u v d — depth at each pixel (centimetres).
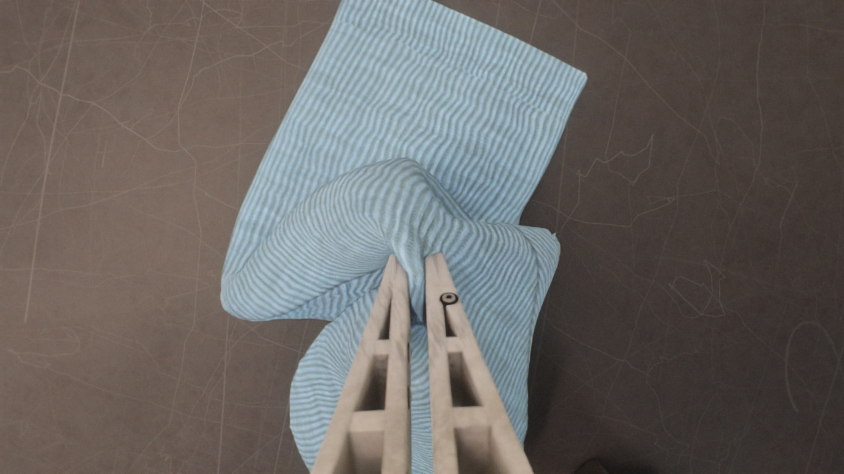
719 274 18.5
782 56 17.7
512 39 16.9
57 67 17.2
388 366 7.6
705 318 18.7
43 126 17.5
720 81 17.7
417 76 16.3
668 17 17.4
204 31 17.2
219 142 17.6
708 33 17.5
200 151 17.7
